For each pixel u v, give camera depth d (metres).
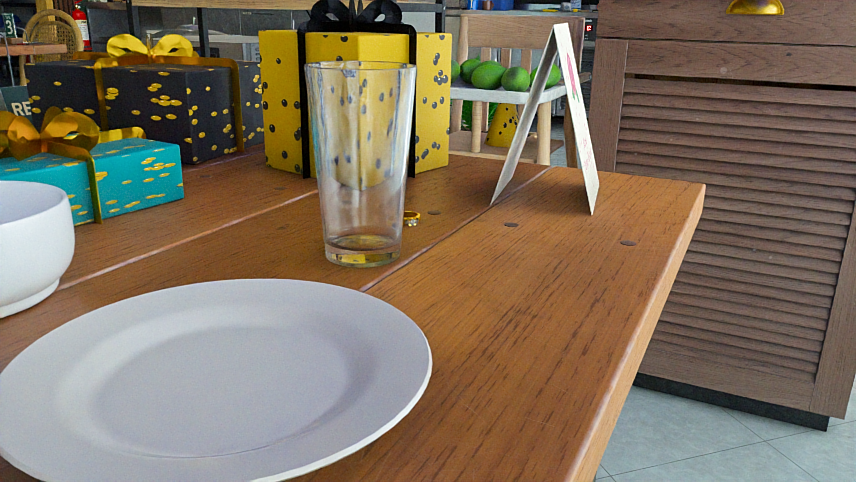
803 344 1.481
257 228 0.491
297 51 0.609
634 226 0.513
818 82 1.331
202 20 2.516
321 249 0.451
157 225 0.492
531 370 0.304
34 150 0.497
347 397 0.265
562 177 0.660
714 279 1.531
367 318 0.316
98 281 0.392
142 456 0.220
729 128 1.431
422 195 0.586
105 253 0.435
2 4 8.103
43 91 0.708
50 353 0.277
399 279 0.404
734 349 1.553
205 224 0.496
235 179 0.626
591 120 1.545
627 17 1.451
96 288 0.382
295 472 0.207
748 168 1.436
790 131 1.385
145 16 7.875
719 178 1.465
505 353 0.319
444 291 0.388
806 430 1.569
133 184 0.517
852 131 1.331
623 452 1.476
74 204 0.480
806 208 1.412
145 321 0.312
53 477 0.202
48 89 0.705
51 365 0.270
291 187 0.602
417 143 0.651
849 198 1.365
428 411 0.272
